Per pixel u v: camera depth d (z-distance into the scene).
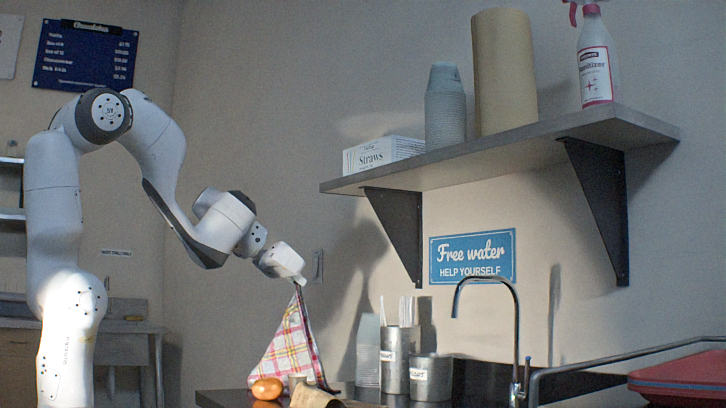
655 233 0.980
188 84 3.655
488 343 1.320
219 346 2.811
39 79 3.466
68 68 3.582
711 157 0.888
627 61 1.046
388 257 1.677
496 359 1.294
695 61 0.916
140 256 3.784
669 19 0.961
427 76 1.583
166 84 3.988
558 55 1.199
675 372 0.648
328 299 1.944
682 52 0.939
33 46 3.472
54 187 0.940
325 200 2.006
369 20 1.855
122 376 3.618
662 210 0.970
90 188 3.639
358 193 1.600
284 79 2.372
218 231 1.245
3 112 3.338
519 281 1.258
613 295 1.048
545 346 1.178
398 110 1.687
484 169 1.255
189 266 3.310
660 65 0.981
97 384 3.517
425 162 1.208
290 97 2.307
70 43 3.597
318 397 1.137
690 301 0.905
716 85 0.880
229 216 1.257
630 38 1.040
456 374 1.364
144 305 3.738
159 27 3.986
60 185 0.948
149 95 3.914
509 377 1.222
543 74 1.234
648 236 0.993
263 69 2.576
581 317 1.108
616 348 1.028
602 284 1.072
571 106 1.165
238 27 2.930
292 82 2.304
